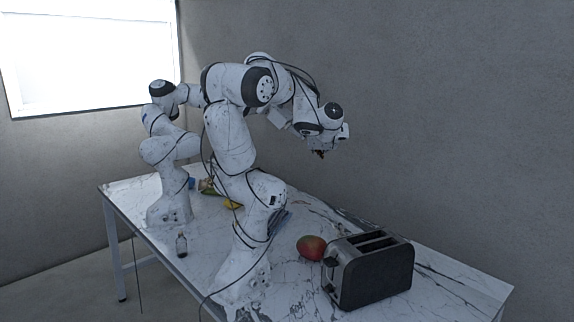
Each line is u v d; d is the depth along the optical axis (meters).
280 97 1.021
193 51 2.565
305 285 1.138
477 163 1.352
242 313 1.015
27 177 2.148
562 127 1.144
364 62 1.601
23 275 2.262
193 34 2.518
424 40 1.393
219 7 2.247
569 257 1.207
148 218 1.442
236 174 0.980
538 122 1.187
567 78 1.108
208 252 1.300
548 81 1.144
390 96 1.547
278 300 1.069
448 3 1.303
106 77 2.360
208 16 2.349
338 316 1.013
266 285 1.123
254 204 0.999
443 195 1.474
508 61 1.210
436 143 1.447
